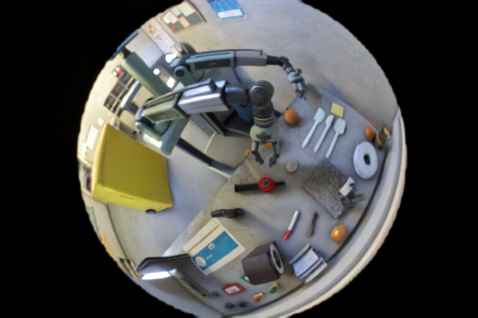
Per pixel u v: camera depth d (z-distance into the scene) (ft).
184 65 1.986
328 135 2.077
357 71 1.401
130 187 3.935
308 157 2.088
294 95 3.845
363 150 1.610
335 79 2.126
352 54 1.147
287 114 2.178
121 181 3.576
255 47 2.963
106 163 3.029
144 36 4.412
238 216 2.085
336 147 1.971
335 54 1.531
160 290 1.130
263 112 1.249
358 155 1.624
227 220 2.159
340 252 1.422
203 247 2.099
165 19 2.474
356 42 0.738
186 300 1.311
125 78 5.350
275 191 2.090
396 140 0.966
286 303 0.923
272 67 3.371
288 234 1.762
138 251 5.803
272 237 1.862
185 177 6.239
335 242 1.478
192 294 1.673
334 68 1.885
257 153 1.694
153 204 5.064
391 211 0.264
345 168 1.817
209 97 1.275
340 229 1.370
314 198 1.862
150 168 5.553
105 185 2.674
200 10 1.937
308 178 1.863
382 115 1.505
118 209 7.785
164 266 1.486
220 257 1.956
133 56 1.204
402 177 0.251
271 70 3.528
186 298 1.394
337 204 1.588
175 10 1.768
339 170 1.847
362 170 1.536
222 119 6.020
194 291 1.733
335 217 1.534
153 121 1.901
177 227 5.545
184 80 2.249
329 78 2.251
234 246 1.971
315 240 1.625
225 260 1.914
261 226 1.973
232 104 1.326
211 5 1.626
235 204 2.211
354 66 1.369
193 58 2.026
